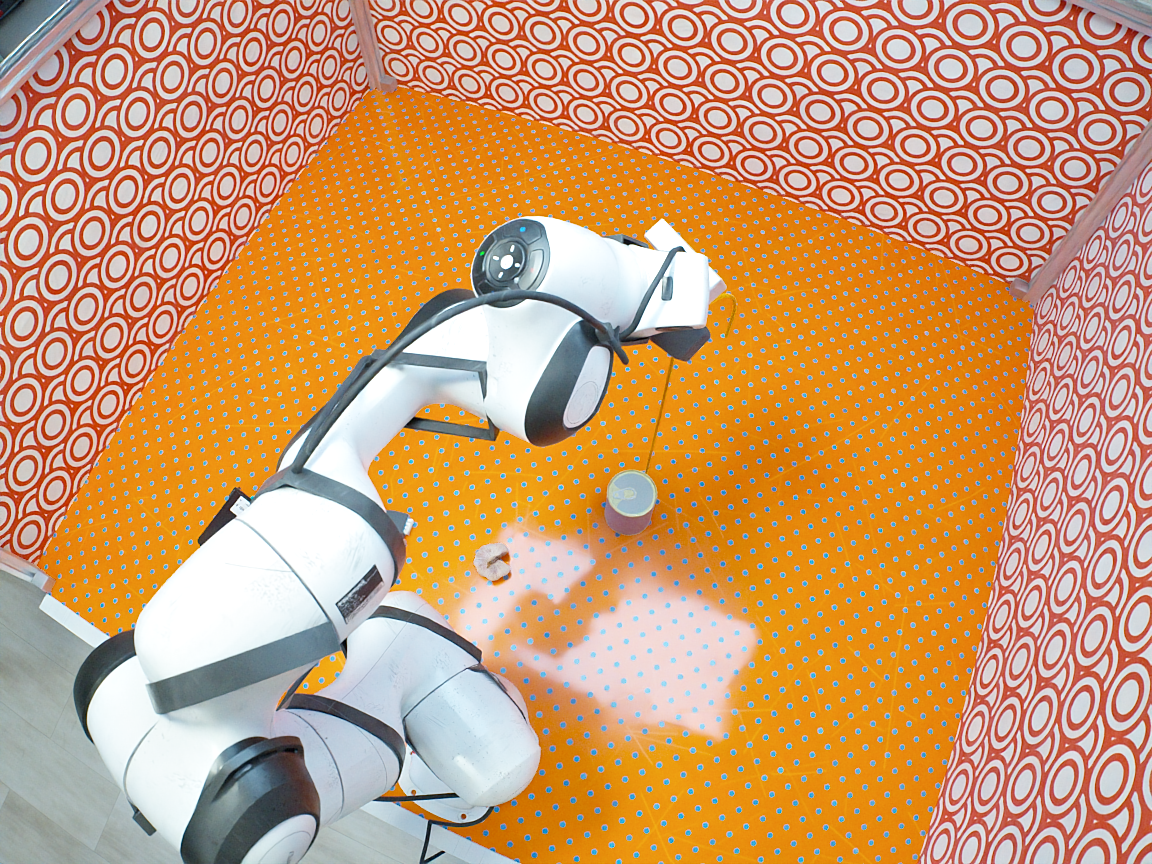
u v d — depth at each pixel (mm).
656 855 992
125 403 1286
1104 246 1102
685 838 1001
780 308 1373
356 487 499
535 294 484
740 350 1335
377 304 1388
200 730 429
